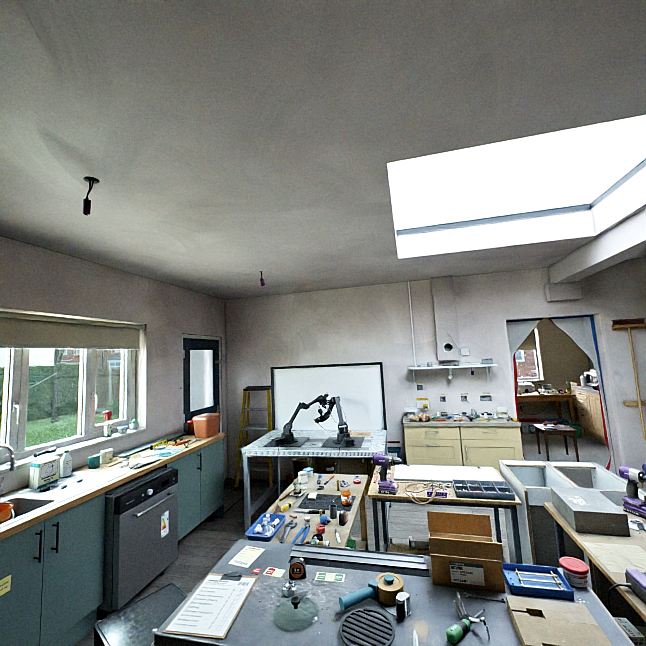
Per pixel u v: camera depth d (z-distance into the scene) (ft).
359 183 6.071
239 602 4.137
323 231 8.308
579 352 23.261
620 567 4.326
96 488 7.304
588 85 4.037
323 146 4.951
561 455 17.002
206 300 15.294
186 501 10.152
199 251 9.331
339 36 3.259
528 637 3.305
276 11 2.995
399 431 14.141
